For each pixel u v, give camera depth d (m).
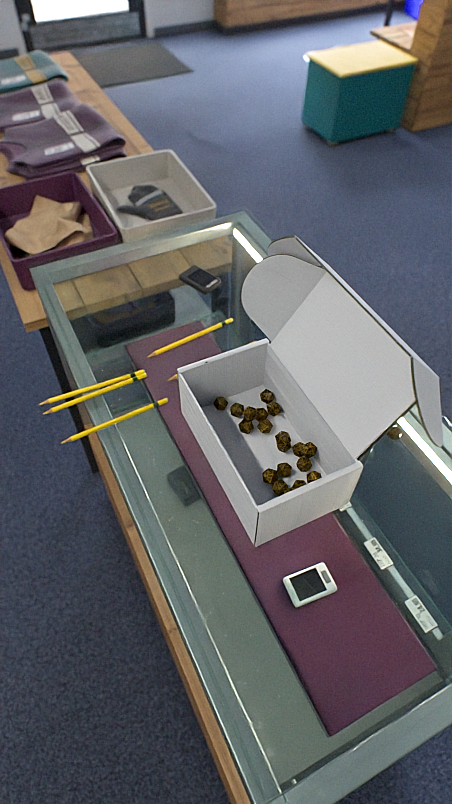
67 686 1.439
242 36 4.829
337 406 0.671
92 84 2.124
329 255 2.704
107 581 1.623
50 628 1.534
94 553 1.680
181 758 1.338
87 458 1.780
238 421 0.798
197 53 4.539
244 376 0.806
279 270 0.698
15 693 1.427
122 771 1.319
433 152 3.429
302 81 4.166
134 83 4.107
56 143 1.717
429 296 2.504
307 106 3.519
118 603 1.581
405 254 2.716
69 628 1.535
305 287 0.719
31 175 1.615
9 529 1.729
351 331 0.668
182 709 1.407
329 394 0.681
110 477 1.367
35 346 2.266
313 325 0.713
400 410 0.607
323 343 0.697
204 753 1.345
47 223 1.430
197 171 3.241
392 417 0.614
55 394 2.097
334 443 0.681
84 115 1.794
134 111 3.782
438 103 3.516
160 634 1.526
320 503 0.663
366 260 2.680
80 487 1.831
